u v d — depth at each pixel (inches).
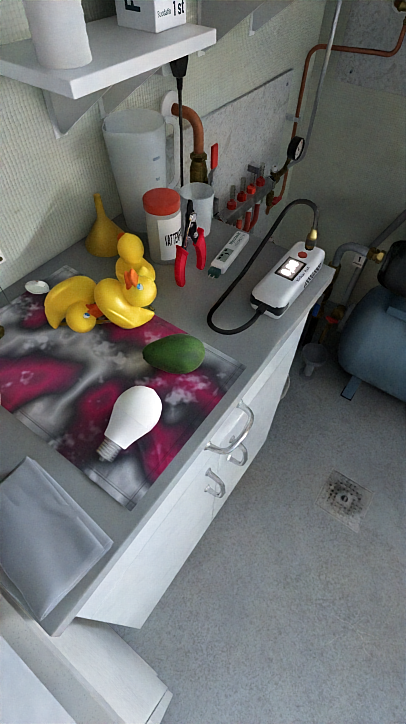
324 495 51.71
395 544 48.07
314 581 45.46
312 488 52.26
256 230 55.89
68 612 14.70
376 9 39.83
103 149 27.06
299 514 50.14
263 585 45.13
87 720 17.95
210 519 43.01
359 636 42.26
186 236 23.66
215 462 28.92
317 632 42.43
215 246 28.92
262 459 54.71
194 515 32.64
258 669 40.40
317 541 48.16
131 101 27.07
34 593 14.69
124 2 20.28
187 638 41.94
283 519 49.72
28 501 16.90
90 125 25.27
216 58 32.18
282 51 39.93
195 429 19.47
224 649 41.39
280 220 63.72
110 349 22.59
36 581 14.83
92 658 24.36
